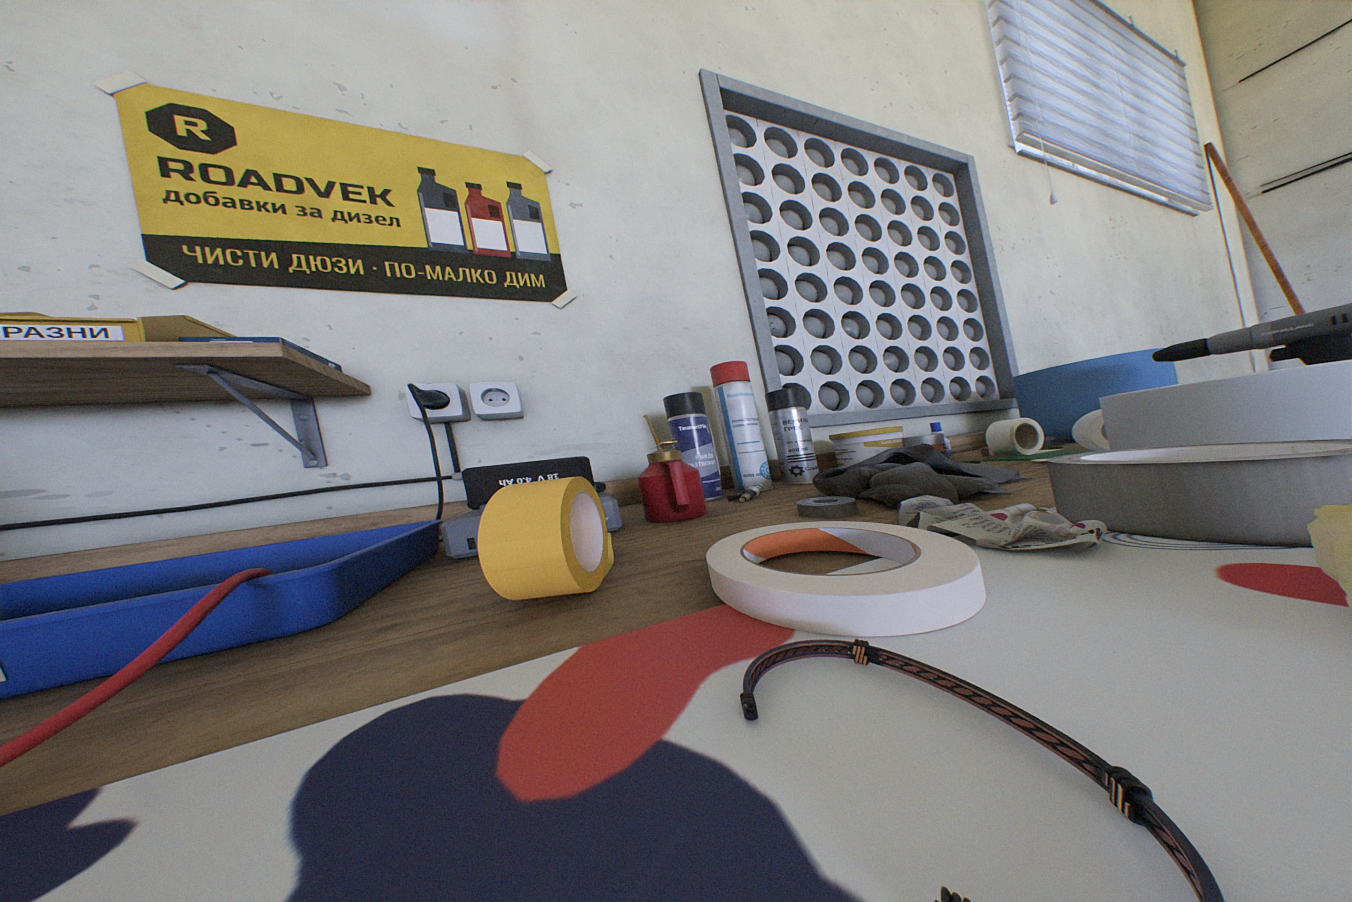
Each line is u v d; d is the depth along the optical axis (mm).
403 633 157
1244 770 56
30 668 138
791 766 67
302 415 459
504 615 164
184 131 441
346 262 490
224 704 116
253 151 463
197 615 129
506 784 70
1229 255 1808
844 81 881
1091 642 92
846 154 932
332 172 492
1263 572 117
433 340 524
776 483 637
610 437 607
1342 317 472
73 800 79
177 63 446
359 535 330
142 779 83
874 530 179
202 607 131
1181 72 1640
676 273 675
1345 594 100
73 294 401
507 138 582
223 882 58
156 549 386
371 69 521
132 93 427
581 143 627
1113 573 129
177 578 284
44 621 136
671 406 511
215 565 293
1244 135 1837
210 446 432
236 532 410
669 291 667
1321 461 127
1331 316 478
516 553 149
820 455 724
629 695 93
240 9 472
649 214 664
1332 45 1610
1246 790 53
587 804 64
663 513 362
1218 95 1880
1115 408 344
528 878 53
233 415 441
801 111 806
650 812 61
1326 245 1705
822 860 51
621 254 638
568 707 91
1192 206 1603
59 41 411
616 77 660
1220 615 97
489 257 556
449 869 56
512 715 90
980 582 118
